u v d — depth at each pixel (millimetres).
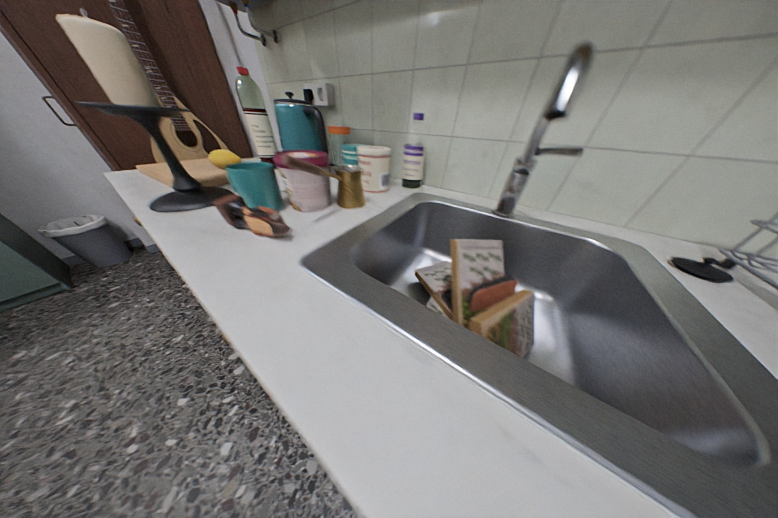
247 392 844
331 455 114
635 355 227
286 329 180
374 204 463
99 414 762
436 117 521
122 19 635
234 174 330
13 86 1004
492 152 485
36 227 1305
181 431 732
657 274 275
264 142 647
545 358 327
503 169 489
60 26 620
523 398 141
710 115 300
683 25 280
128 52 295
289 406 132
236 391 845
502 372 155
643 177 366
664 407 182
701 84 293
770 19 247
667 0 278
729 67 275
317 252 283
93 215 1437
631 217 400
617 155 372
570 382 285
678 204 358
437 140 547
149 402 800
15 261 1079
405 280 474
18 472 633
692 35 279
